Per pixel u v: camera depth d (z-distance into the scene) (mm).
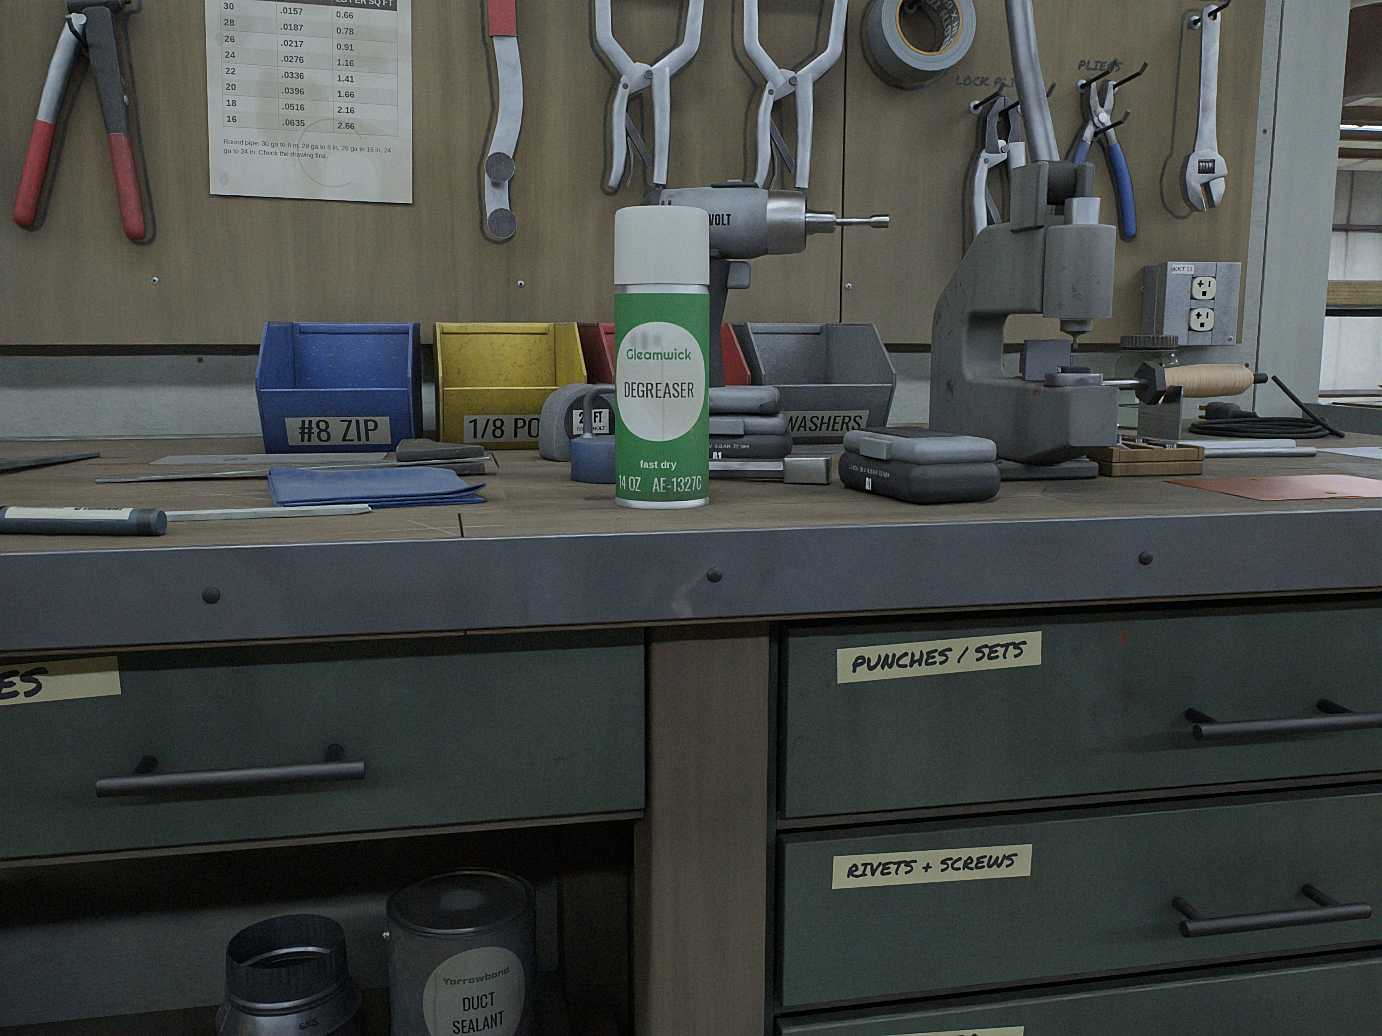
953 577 777
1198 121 1524
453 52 1372
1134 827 898
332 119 1356
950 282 1090
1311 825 929
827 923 860
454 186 1394
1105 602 808
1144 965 918
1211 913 923
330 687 765
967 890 878
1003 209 1529
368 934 1541
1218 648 890
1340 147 17862
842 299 1506
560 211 1422
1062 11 1506
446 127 1383
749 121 1450
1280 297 1663
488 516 791
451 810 793
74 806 745
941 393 1116
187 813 759
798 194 1049
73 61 1285
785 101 1455
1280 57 1610
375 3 1347
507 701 790
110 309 1341
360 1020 1374
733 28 1429
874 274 1509
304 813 774
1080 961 906
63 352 1370
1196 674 889
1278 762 915
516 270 1422
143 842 757
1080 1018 914
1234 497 885
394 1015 1282
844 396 1245
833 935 862
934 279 1525
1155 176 1564
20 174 1304
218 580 687
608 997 1489
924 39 1477
